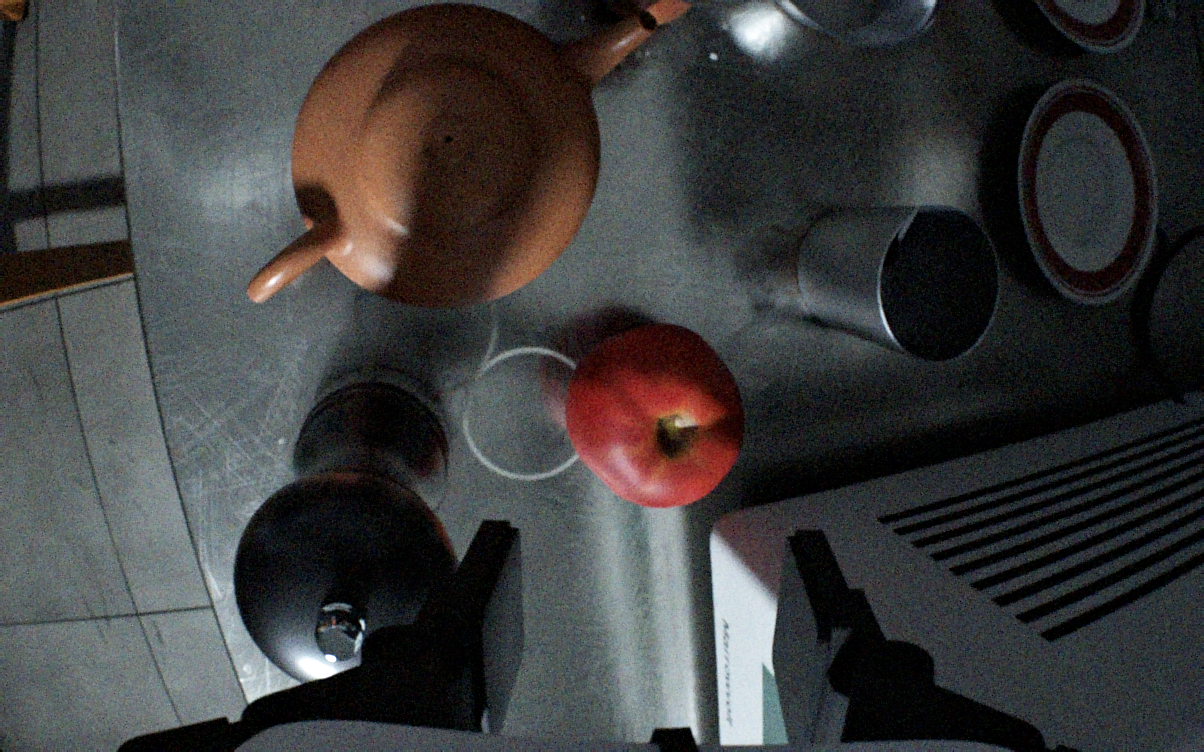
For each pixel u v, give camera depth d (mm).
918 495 293
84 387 1063
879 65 303
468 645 117
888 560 247
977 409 351
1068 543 233
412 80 214
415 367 290
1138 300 364
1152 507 243
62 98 954
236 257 267
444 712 95
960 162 321
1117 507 248
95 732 1179
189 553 1158
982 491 286
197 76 248
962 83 313
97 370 1063
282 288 252
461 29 226
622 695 341
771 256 311
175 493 1134
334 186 228
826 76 299
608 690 339
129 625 1157
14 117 936
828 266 285
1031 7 313
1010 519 259
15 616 1100
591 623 329
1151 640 169
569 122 240
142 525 1130
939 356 267
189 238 261
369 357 286
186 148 253
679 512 327
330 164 226
